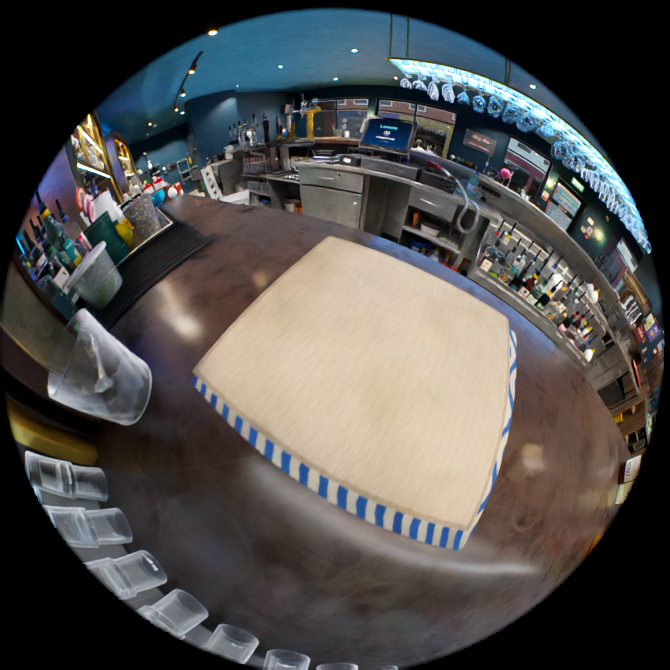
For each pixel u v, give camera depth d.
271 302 0.178
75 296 0.166
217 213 0.324
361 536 0.086
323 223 0.268
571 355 0.667
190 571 0.050
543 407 0.121
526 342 0.163
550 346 0.161
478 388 0.135
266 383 0.138
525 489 0.083
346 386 0.138
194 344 0.157
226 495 0.096
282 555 0.076
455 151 2.383
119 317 0.176
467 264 1.534
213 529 0.080
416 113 2.084
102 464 0.079
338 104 2.590
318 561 0.075
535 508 0.068
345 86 1.966
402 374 0.143
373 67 0.895
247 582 0.058
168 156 2.766
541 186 1.591
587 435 0.085
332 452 0.114
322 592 0.058
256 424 0.122
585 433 0.088
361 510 0.095
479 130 1.601
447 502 0.091
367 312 0.173
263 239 0.246
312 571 0.070
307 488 0.104
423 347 0.155
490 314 0.178
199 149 2.134
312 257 0.215
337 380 0.140
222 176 2.283
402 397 0.133
